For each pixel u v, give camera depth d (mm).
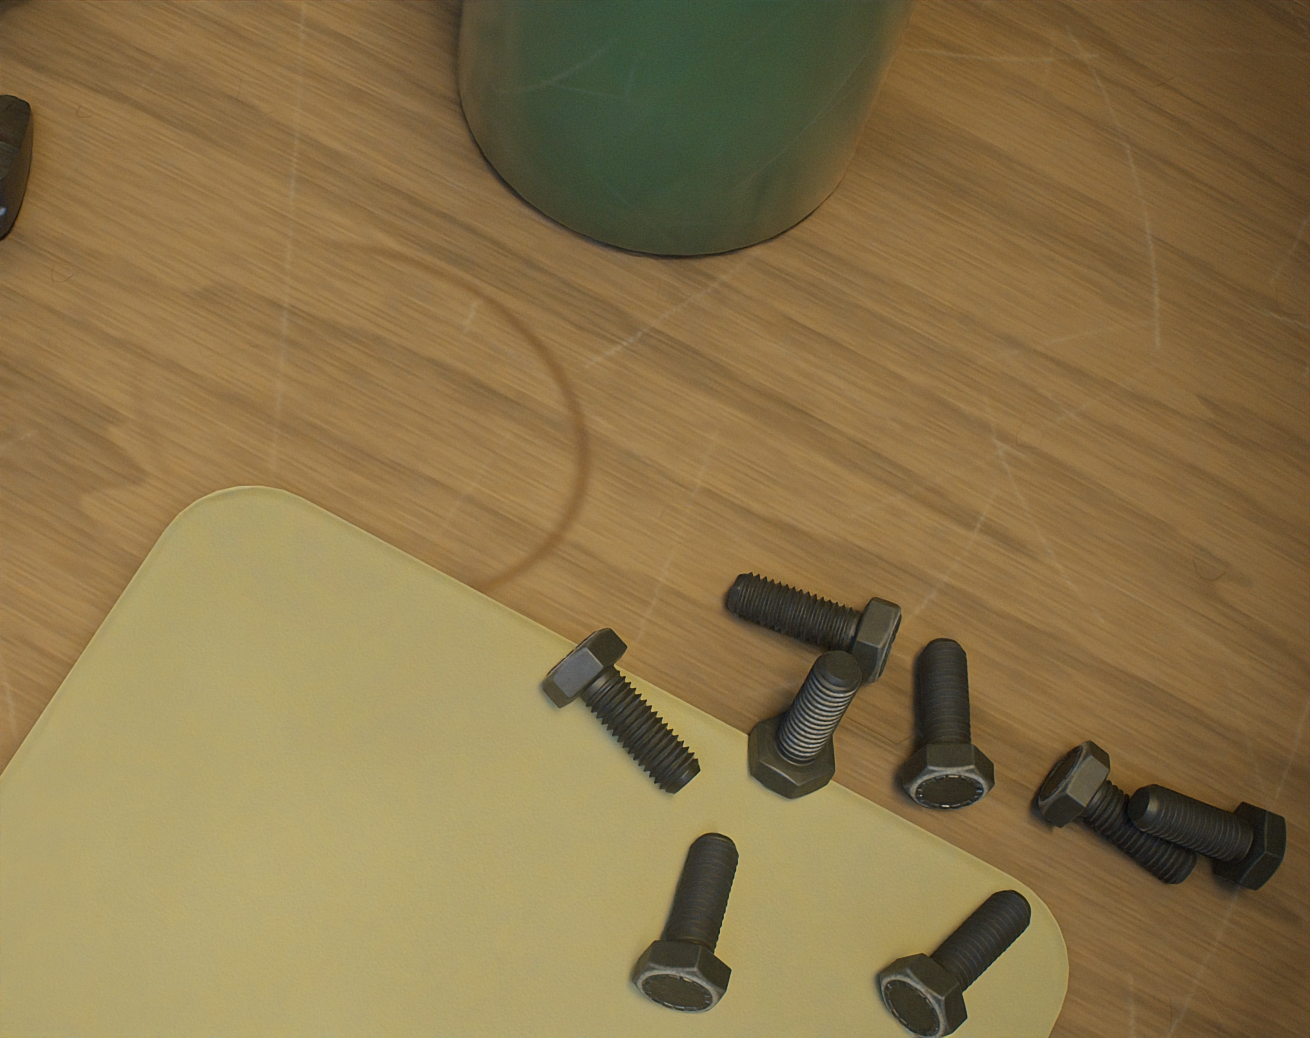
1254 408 420
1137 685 396
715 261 427
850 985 369
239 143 432
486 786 380
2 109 423
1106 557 406
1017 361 422
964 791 376
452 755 382
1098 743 391
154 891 370
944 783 375
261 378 412
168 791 377
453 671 389
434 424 410
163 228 424
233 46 442
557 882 374
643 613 397
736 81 374
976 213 435
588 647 375
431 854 375
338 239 425
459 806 379
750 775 383
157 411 408
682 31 363
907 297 426
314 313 418
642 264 426
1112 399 419
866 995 369
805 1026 366
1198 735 393
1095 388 420
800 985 369
